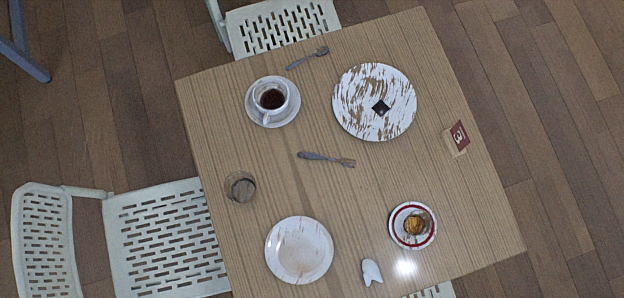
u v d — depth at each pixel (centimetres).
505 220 110.4
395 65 121.3
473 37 204.0
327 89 120.3
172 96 202.5
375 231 111.1
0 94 206.8
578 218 182.6
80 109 203.0
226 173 116.0
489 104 196.1
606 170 186.9
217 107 120.3
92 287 183.7
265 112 113.0
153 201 191.5
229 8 212.1
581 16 205.0
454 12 207.4
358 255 109.9
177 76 204.8
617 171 186.6
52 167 196.9
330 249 108.9
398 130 115.0
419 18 124.4
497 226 110.1
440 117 117.4
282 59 122.9
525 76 198.6
